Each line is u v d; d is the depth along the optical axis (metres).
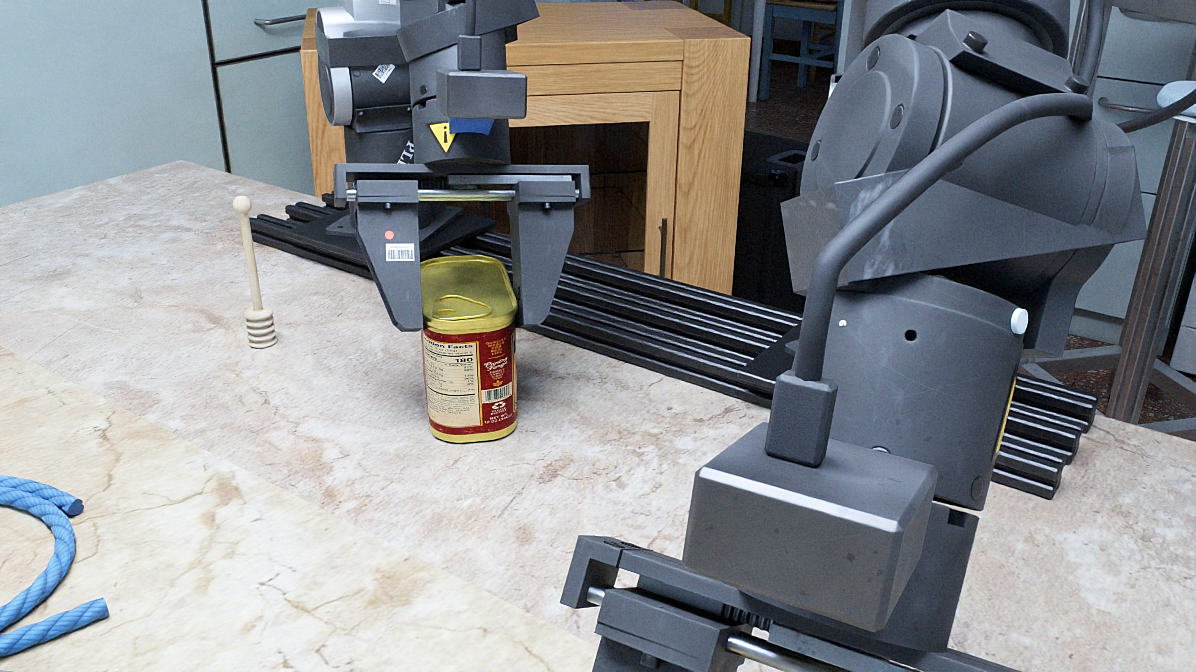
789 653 0.287
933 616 0.259
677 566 0.293
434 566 0.523
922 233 0.261
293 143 2.235
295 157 2.249
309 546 0.537
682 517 0.565
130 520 0.555
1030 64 0.277
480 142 0.596
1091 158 0.271
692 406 0.675
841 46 2.640
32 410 0.659
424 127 0.600
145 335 0.760
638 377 0.710
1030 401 0.664
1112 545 0.546
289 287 0.844
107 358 0.726
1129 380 1.830
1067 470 0.611
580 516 0.564
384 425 0.649
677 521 0.561
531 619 0.489
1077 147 0.270
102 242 0.931
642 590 0.307
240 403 0.671
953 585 0.263
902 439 0.257
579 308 0.796
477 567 0.524
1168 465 0.617
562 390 0.692
